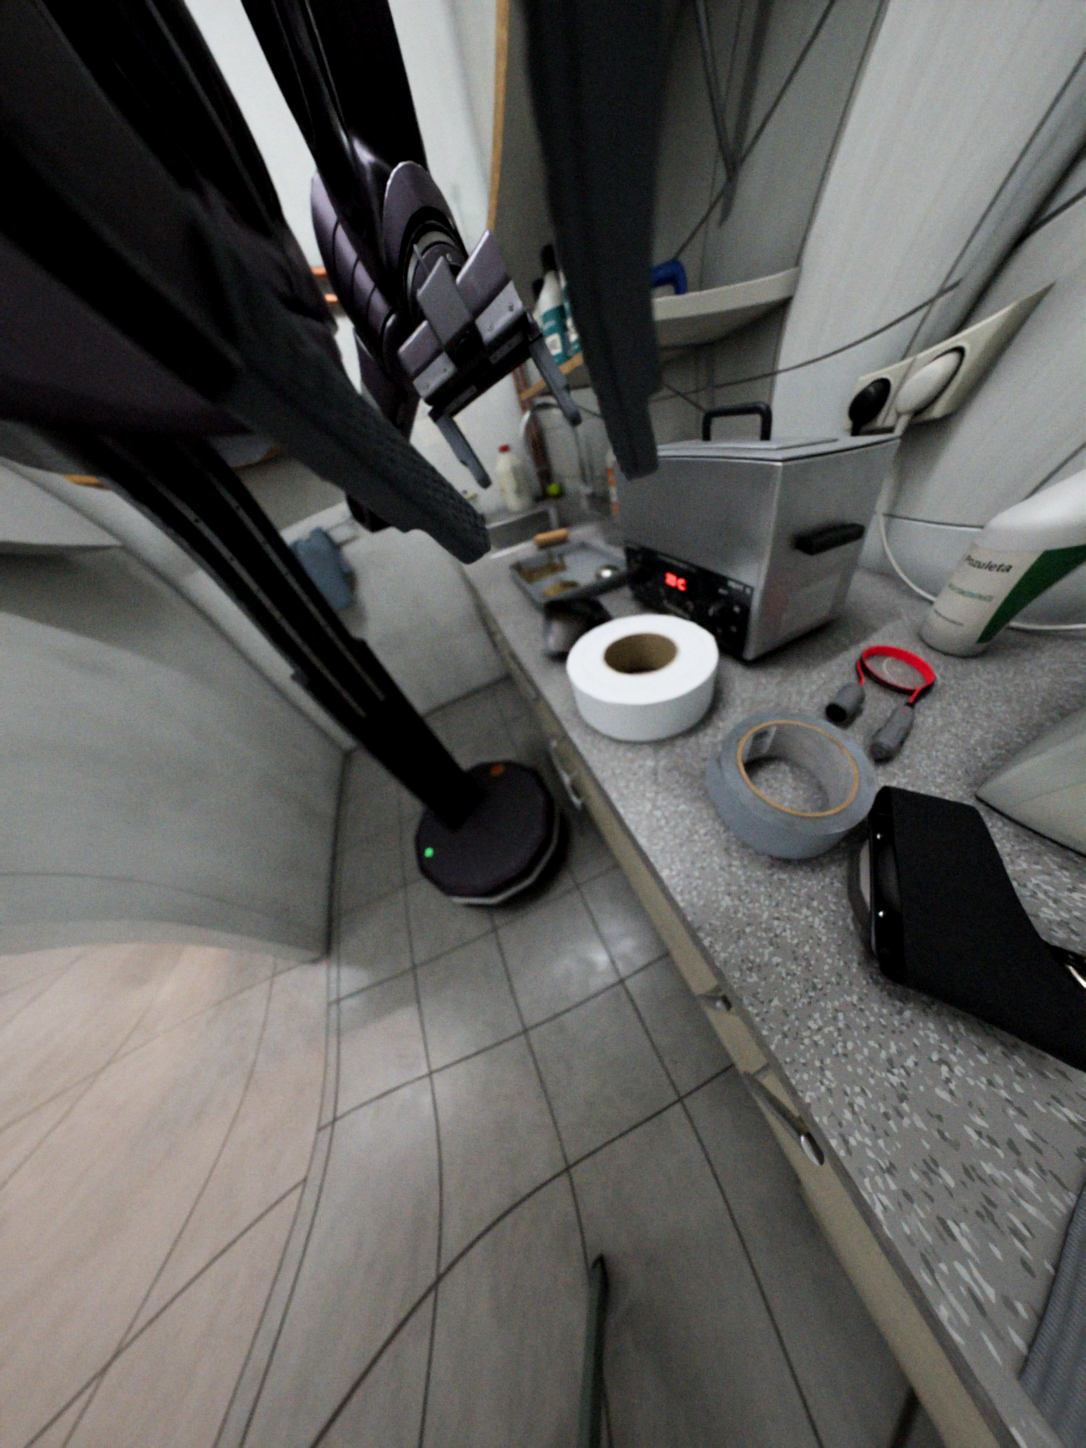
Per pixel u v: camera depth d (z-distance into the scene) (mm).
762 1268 503
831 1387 465
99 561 855
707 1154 582
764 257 379
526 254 557
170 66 258
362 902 1200
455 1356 524
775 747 260
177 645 970
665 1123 630
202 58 266
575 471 1199
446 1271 563
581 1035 798
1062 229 258
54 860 563
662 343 430
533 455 1329
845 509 252
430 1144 672
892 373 306
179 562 1003
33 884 539
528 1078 745
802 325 371
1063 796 158
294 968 1047
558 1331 510
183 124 262
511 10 356
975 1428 242
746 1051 410
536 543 811
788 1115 180
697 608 378
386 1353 542
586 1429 407
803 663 339
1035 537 216
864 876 175
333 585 1261
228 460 346
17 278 220
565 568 668
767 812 194
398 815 1474
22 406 225
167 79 257
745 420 512
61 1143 857
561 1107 688
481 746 1675
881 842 183
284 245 299
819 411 401
